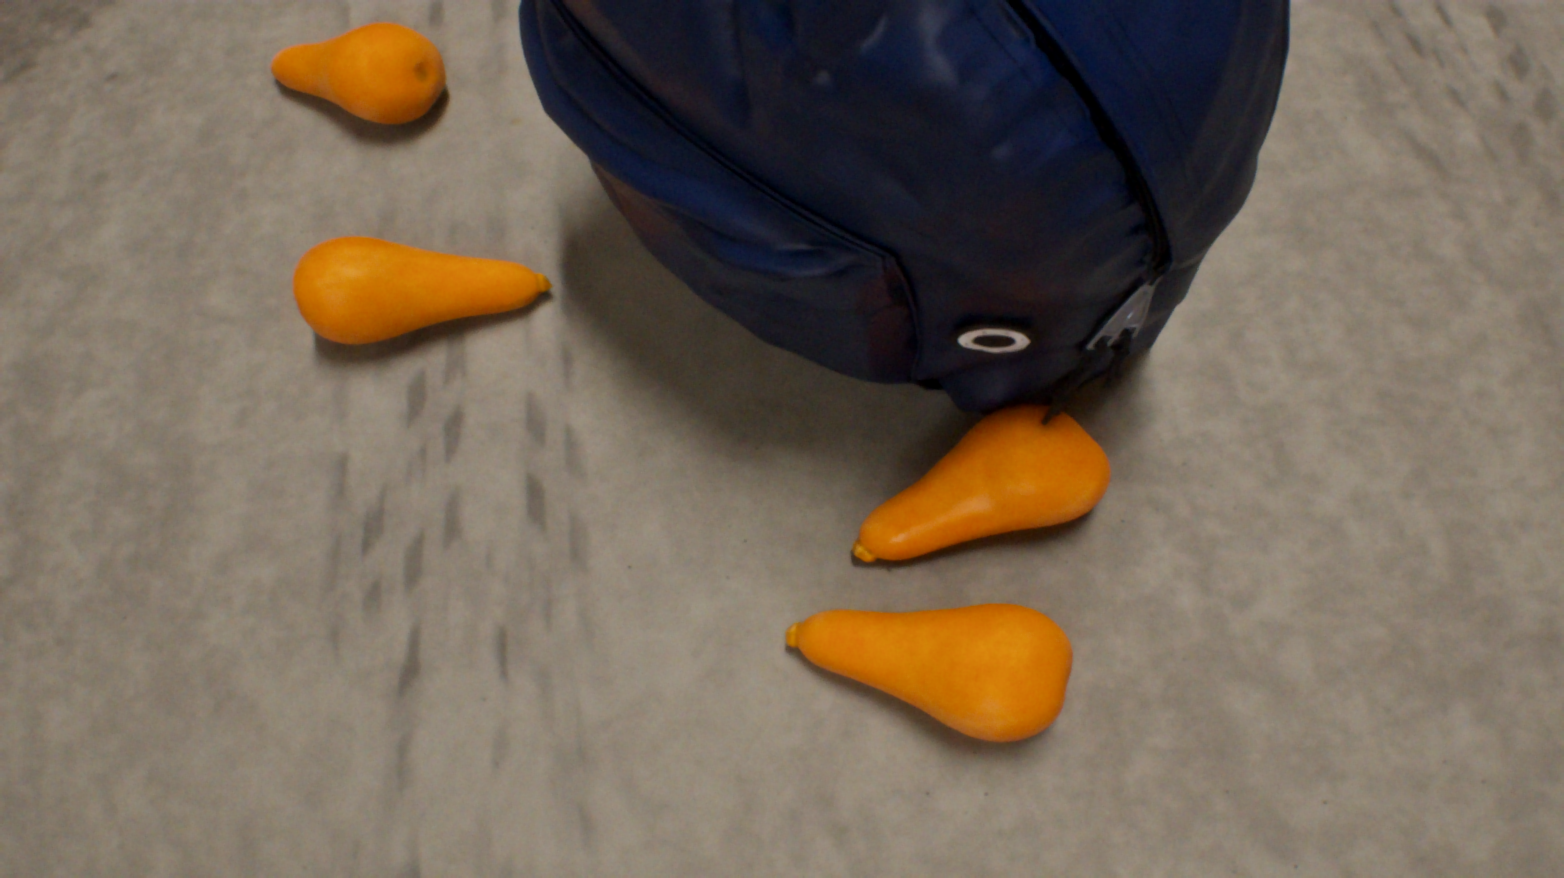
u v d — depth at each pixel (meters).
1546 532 0.554
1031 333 0.468
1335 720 0.522
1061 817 0.512
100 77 0.760
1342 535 0.561
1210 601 0.551
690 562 0.577
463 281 0.616
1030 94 0.331
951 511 0.537
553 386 0.628
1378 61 0.691
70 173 0.723
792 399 0.615
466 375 0.635
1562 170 0.647
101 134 0.736
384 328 0.612
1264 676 0.534
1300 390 0.597
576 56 0.460
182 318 0.665
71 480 0.622
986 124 0.336
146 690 0.566
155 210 0.702
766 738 0.536
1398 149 0.660
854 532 0.578
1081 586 0.558
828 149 0.372
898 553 0.550
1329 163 0.659
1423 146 0.660
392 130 0.717
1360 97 0.679
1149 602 0.553
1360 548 0.557
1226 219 0.432
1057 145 0.343
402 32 0.672
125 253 0.689
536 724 0.546
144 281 0.679
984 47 0.323
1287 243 0.637
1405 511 0.564
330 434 0.624
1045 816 0.513
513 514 0.596
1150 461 0.585
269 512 0.605
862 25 0.327
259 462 0.619
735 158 0.420
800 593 0.566
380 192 0.696
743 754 0.534
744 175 0.423
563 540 0.587
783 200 0.419
